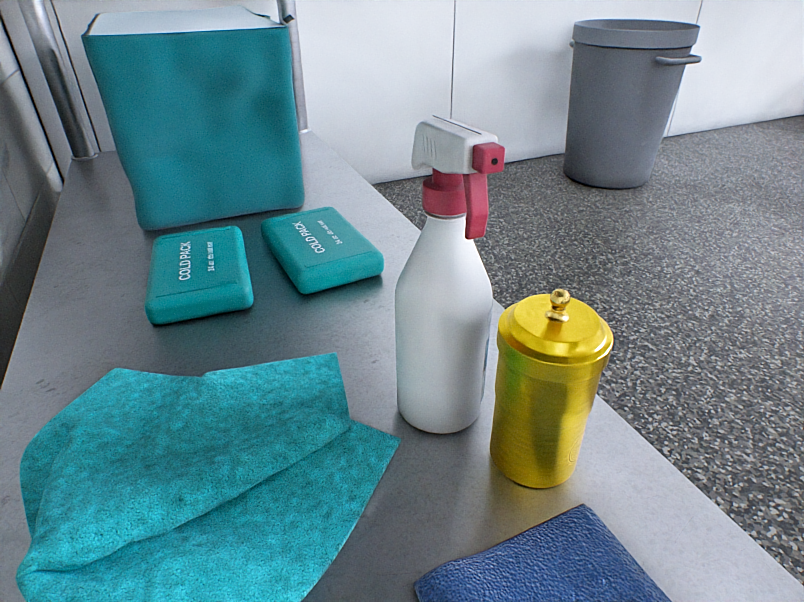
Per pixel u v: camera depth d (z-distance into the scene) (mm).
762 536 647
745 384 877
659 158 1879
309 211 786
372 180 1660
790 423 803
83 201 921
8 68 1084
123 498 369
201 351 563
